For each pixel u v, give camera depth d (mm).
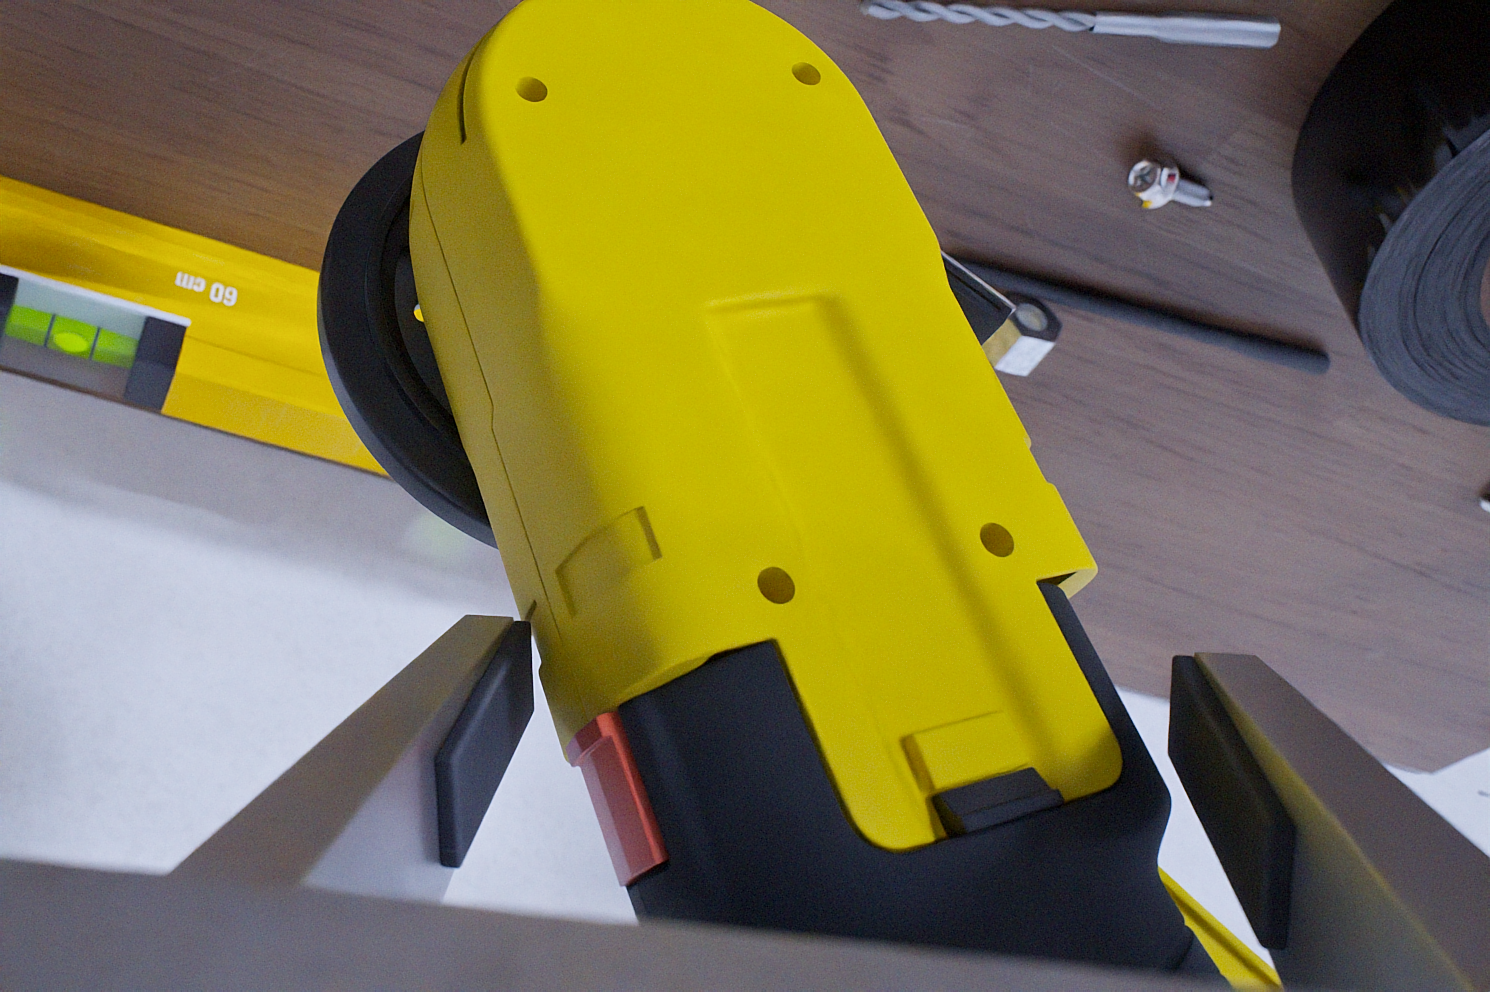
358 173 375
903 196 160
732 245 150
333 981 51
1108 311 393
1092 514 475
